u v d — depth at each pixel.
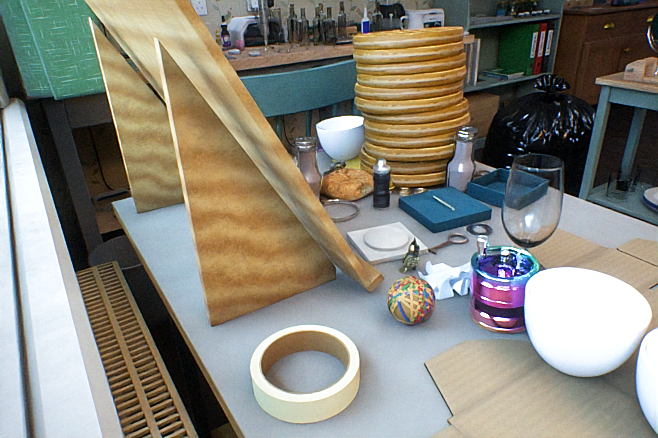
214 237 0.468
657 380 0.332
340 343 0.444
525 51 3.180
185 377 0.935
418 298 0.471
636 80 1.708
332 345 0.455
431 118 0.746
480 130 3.182
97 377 0.293
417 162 0.782
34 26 0.889
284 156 0.414
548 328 0.395
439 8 2.909
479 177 0.773
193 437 0.457
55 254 0.418
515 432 0.375
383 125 0.768
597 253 0.599
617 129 3.509
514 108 2.158
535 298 0.449
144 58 0.618
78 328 0.331
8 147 0.706
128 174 0.728
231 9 2.345
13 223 0.490
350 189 0.758
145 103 0.704
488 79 3.188
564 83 2.136
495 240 0.643
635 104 1.724
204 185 0.443
